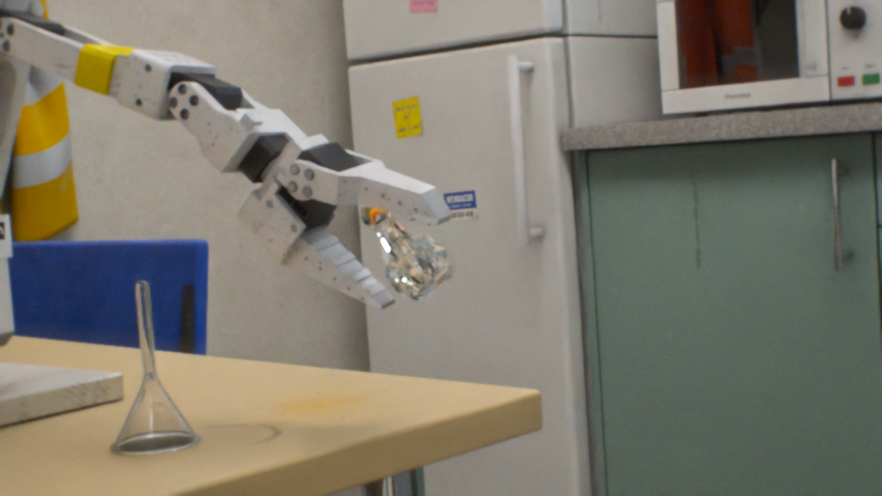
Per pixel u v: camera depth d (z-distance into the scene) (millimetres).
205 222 2627
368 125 2676
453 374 2576
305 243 728
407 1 2559
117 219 2482
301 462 664
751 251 2128
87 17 2435
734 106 2312
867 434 2016
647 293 2284
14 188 2250
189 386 905
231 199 2673
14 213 2261
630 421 2339
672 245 2237
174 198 2574
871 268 1983
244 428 746
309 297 2821
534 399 794
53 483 641
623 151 2289
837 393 2045
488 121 2442
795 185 2060
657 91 2559
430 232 2580
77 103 2421
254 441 708
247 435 725
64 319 1633
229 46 2668
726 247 2161
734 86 2308
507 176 2422
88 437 750
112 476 648
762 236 2111
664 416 2285
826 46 2177
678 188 2216
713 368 2203
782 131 2022
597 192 2339
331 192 698
